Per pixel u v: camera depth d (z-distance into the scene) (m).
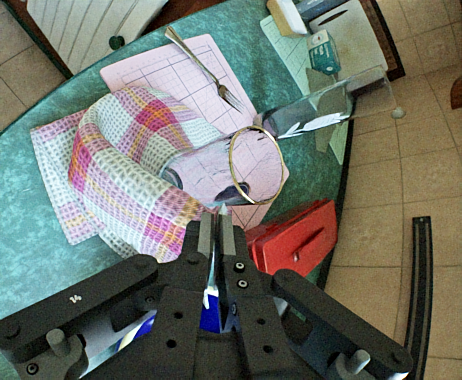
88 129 0.169
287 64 0.547
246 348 0.052
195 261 0.086
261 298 0.069
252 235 0.320
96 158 0.155
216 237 0.121
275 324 0.060
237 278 0.083
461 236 0.349
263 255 0.274
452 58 0.647
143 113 0.239
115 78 0.242
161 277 0.083
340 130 0.750
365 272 0.454
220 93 0.354
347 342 0.062
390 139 0.668
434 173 0.483
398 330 0.328
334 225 0.439
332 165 0.649
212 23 0.378
